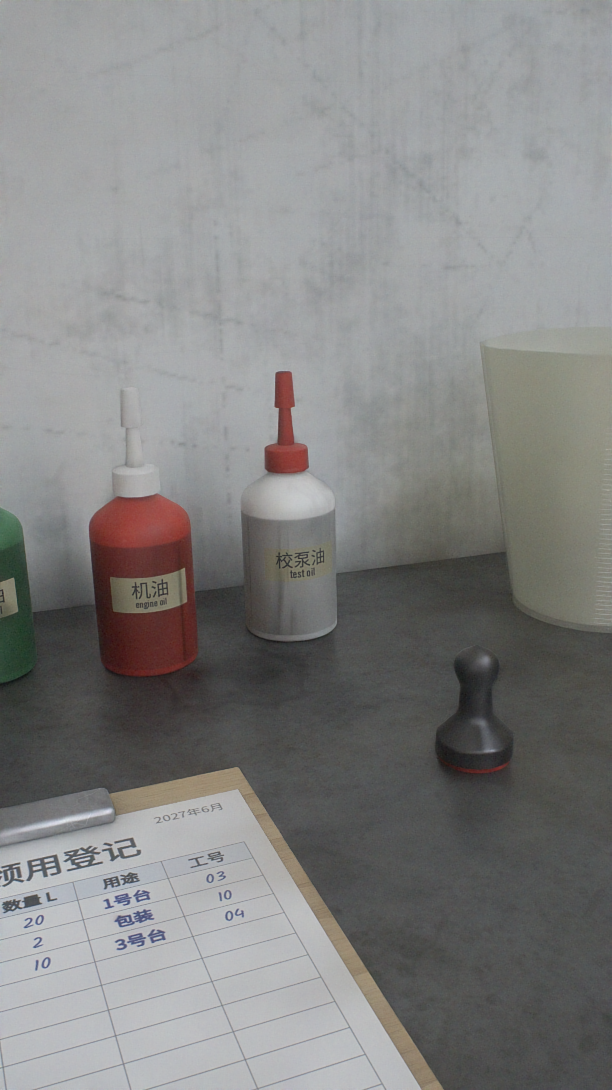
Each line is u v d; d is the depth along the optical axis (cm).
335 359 76.5
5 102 65.2
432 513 82.5
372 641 67.5
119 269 70.2
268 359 75.0
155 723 57.5
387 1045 34.3
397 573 79.8
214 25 67.5
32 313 69.4
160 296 71.5
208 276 72.1
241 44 68.3
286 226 72.6
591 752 53.2
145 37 66.5
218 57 68.1
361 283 75.4
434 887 43.0
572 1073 33.4
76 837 46.4
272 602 66.9
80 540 74.8
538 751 53.4
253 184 71.2
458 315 78.3
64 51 65.3
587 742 54.2
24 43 64.5
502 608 72.4
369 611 72.5
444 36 72.0
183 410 74.3
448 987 37.4
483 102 74.2
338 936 39.8
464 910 41.5
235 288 72.8
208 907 41.5
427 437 80.5
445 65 72.6
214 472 76.3
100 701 60.2
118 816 47.9
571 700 58.8
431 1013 36.2
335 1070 33.4
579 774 51.2
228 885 42.8
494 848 45.5
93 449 73.2
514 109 75.0
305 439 77.6
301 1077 33.1
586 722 56.2
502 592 75.3
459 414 80.7
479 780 50.9
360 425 78.6
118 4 65.5
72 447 72.7
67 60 65.5
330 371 76.6
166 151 68.9
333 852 45.5
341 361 76.7
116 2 65.4
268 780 51.5
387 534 81.9
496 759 51.3
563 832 46.5
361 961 38.4
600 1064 33.8
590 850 45.1
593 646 65.8
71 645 68.2
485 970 38.2
